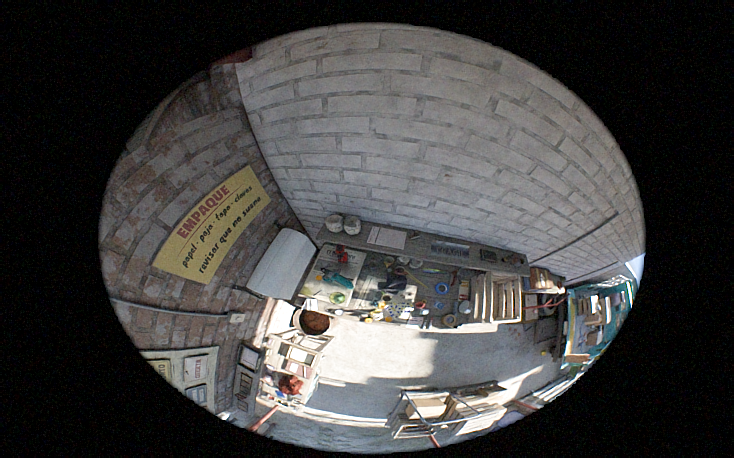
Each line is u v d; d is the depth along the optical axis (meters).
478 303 0.913
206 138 0.216
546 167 0.266
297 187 0.730
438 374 1.095
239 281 0.608
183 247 0.286
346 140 0.429
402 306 1.026
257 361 0.460
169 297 0.201
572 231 0.423
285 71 0.130
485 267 0.737
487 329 0.864
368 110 0.304
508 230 0.652
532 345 1.086
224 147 0.312
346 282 0.910
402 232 0.859
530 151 0.251
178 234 0.260
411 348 1.396
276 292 0.624
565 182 0.259
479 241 0.829
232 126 0.276
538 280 0.809
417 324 0.942
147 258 0.138
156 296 0.145
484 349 1.266
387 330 1.563
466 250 0.805
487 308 0.787
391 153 0.455
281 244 0.717
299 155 0.522
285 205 0.877
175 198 0.220
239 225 0.559
